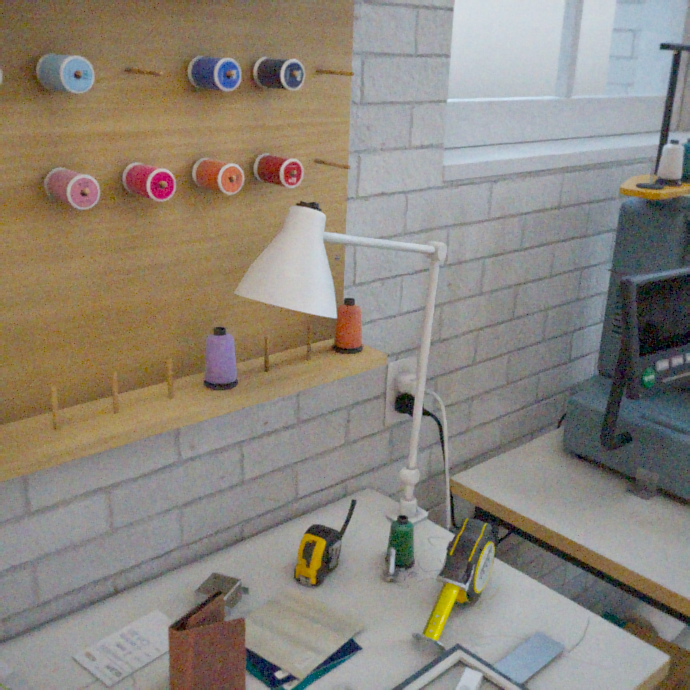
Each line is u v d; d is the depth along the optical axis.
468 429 1.639
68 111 0.900
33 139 0.883
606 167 1.714
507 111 1.672
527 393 1.746
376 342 1.395
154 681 0.998
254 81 1.045
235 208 1.077
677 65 1.557
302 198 1.146
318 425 1.356
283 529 1.316
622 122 1.959
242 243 1.100
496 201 1.506
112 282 0.989
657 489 1.519
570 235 1.694
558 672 1.037
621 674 1.038
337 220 1.200
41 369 0.959
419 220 1.384
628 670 1.045
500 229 1.535
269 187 1.104
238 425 1.242
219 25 0.992
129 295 1.009
